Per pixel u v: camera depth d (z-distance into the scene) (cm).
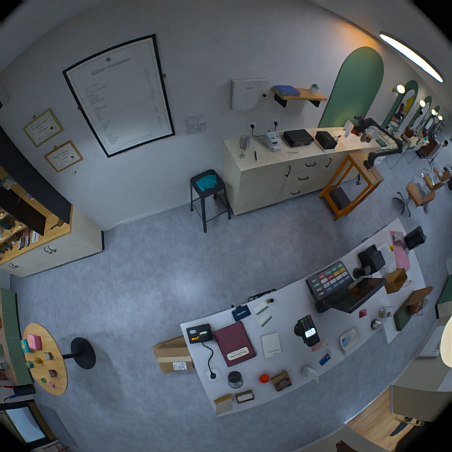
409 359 110.9
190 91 109.8
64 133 93.5
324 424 97.4
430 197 160.4
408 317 88.8
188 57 85.2
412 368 89.2
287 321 95.7
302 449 75.5
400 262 119.3
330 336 88.3
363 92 131.1
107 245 213.2
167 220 227.9
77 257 191.4
